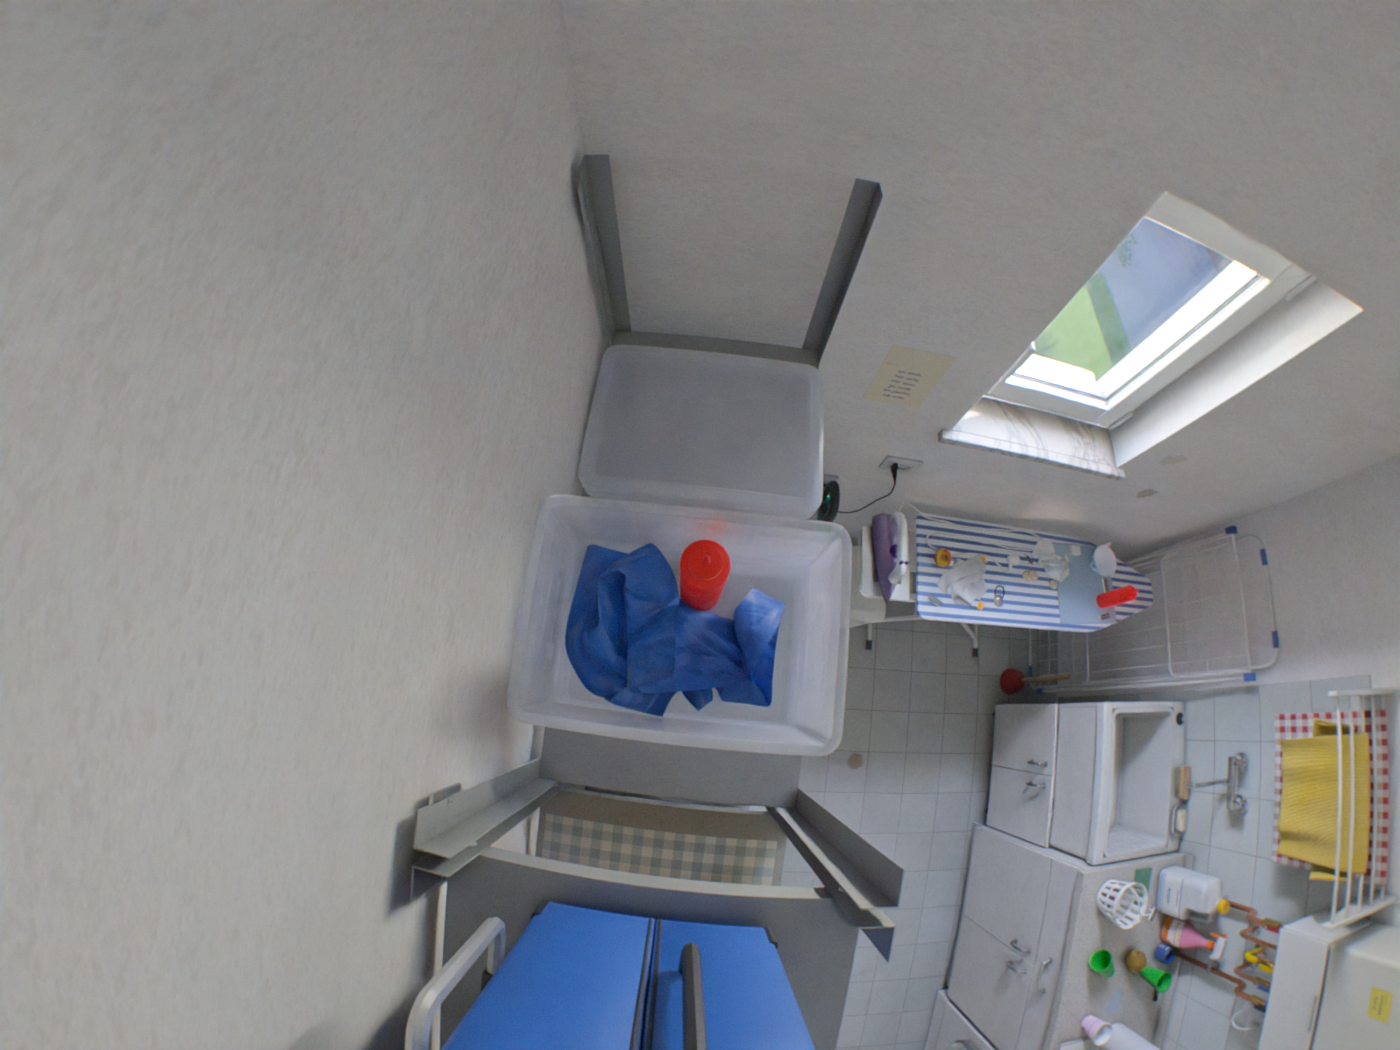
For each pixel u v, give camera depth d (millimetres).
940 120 466
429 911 386
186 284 134
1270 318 613
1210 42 243
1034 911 1418
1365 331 438
